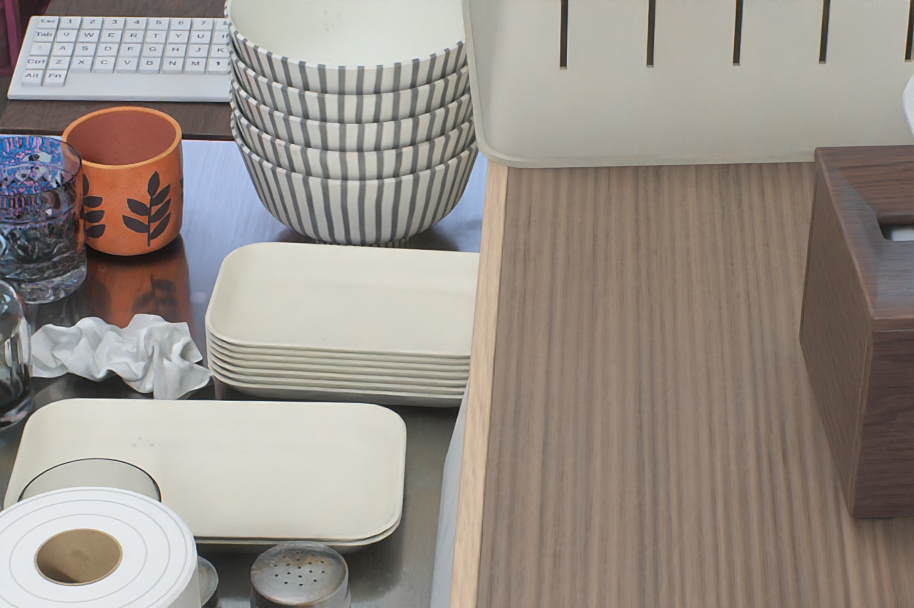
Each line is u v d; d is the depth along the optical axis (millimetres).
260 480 1575
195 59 2031
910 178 1069
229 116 1984
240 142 1765
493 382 1136
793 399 1122
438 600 1435
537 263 1217
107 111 1817
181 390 1660
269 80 1699
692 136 1293
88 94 1998
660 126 1289
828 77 1280
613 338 1163
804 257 1222
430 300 1694
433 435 1629
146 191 1768
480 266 1216
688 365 1145
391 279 1711
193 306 1756
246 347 1624
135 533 1171
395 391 1634
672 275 1208
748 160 1297
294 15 1820
